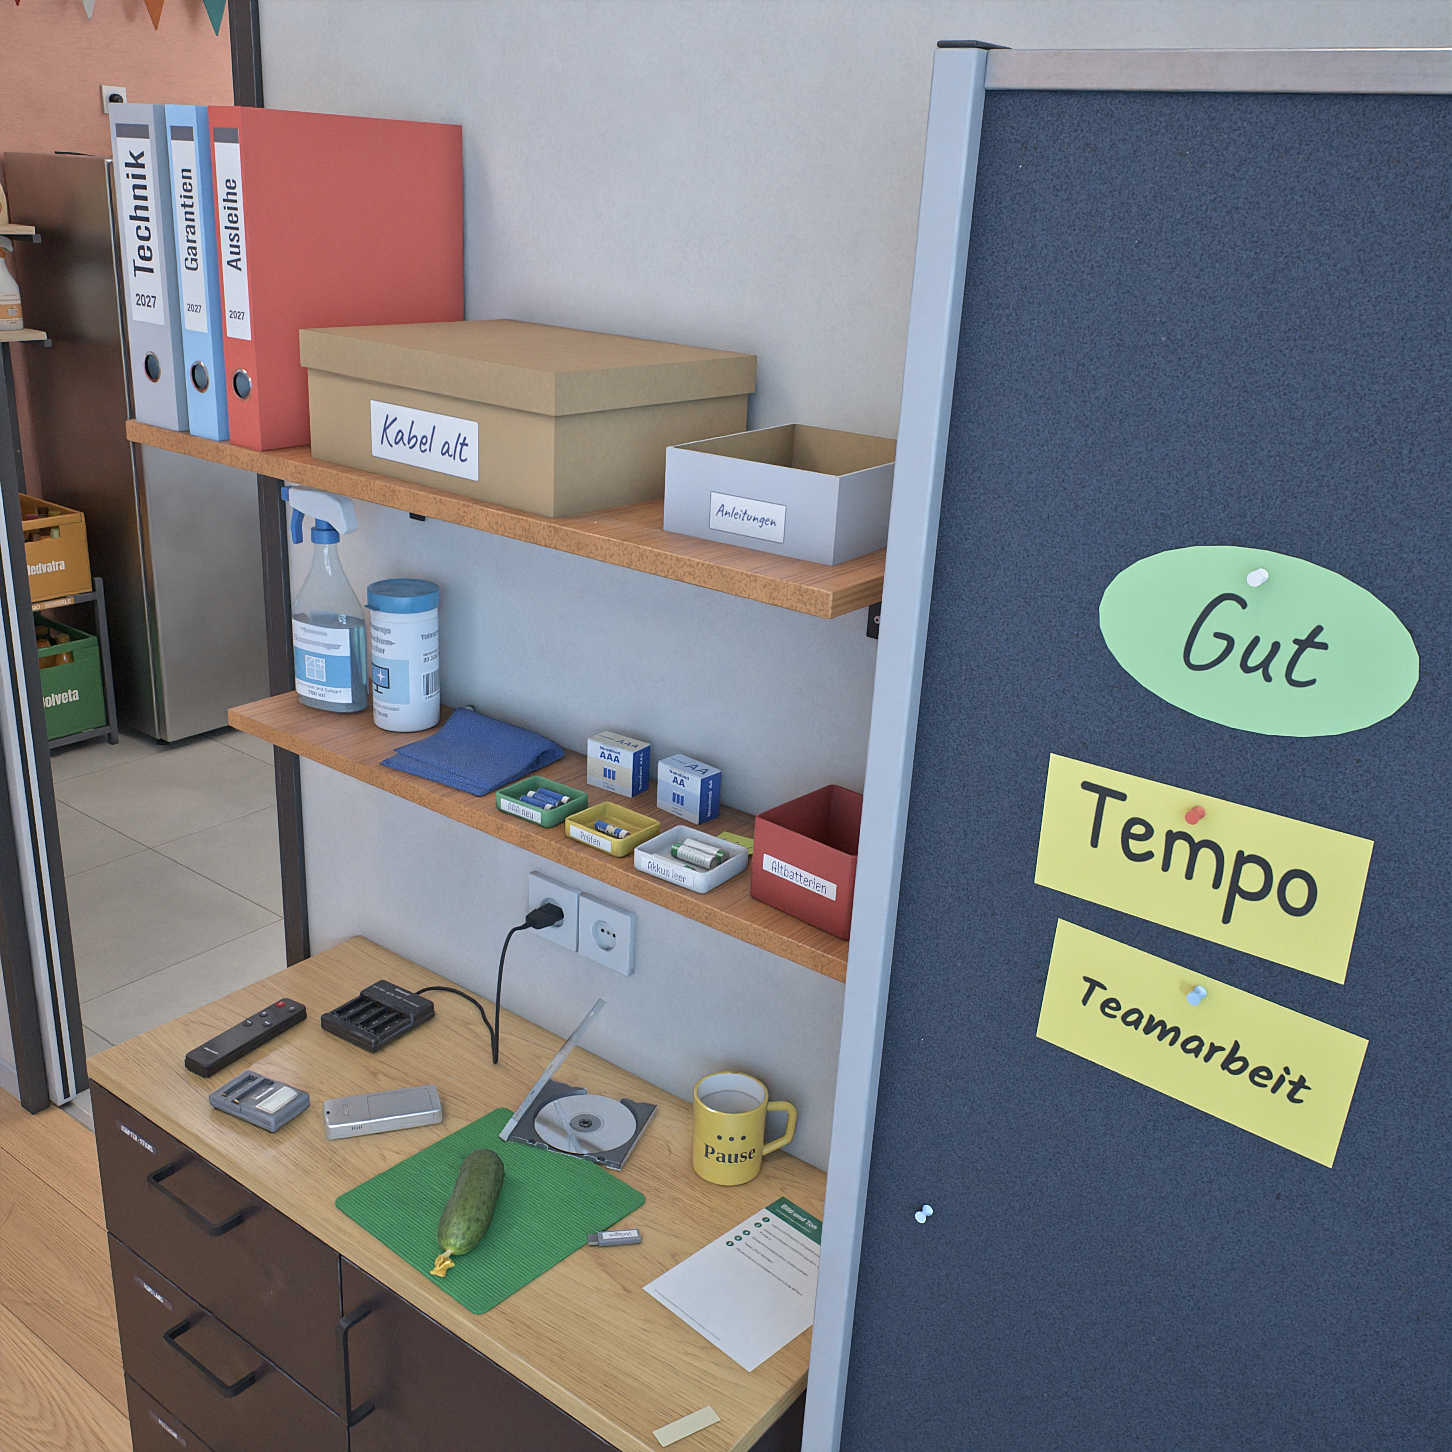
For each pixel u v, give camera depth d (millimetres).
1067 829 966
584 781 1625
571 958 1809
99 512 4573
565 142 1491
